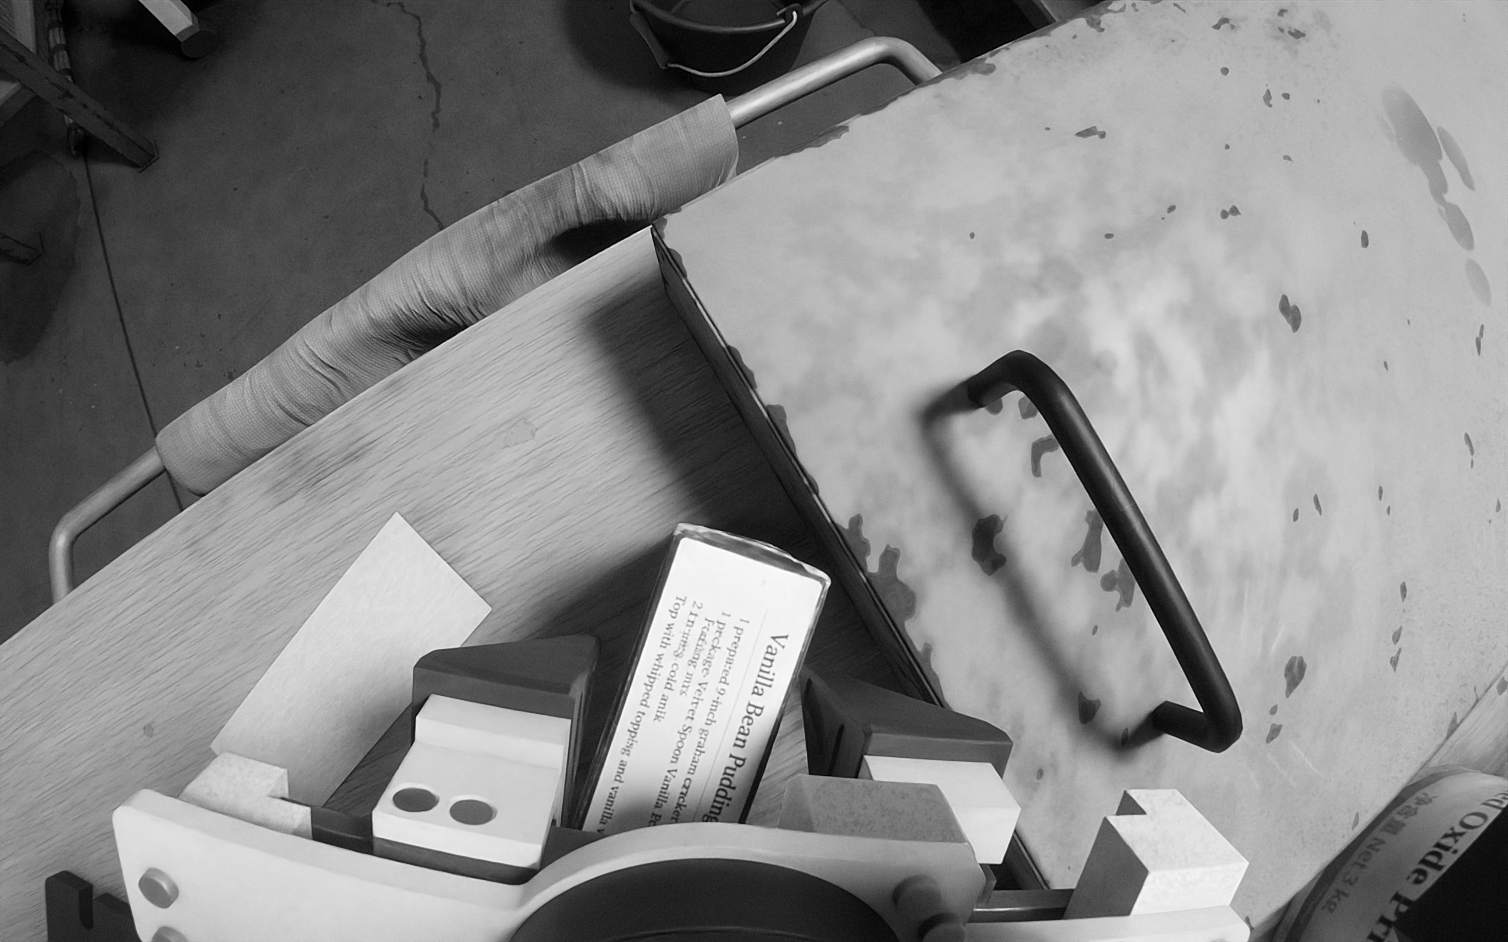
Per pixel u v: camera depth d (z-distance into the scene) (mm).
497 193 1105
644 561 243
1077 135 206
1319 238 203
